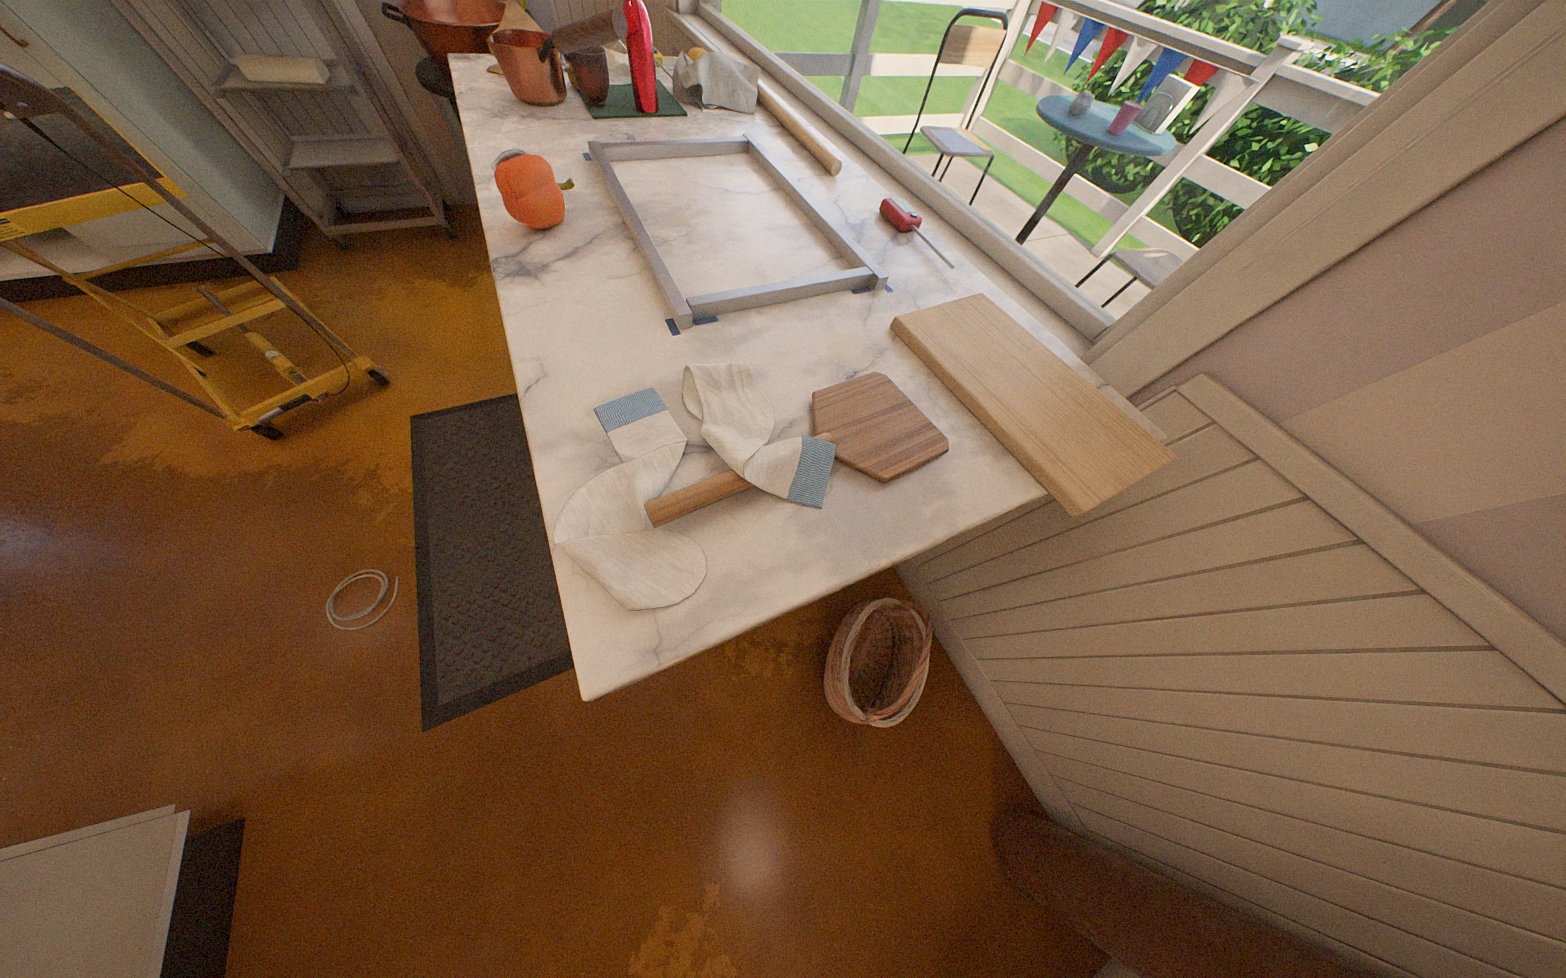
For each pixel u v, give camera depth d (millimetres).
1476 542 327
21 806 766
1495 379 298
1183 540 510
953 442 386
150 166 817
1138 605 587
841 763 942
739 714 971
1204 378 438
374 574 1048
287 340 1422
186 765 820
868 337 456
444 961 722
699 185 602
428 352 1462
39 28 993
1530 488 300
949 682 1061
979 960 795
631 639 265
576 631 264
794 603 289
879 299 497
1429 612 357
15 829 749
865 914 812
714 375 378
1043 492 367
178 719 856
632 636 266
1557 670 309
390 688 924
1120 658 641
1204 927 530
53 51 1007
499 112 659
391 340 1473
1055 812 902
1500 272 284
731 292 442
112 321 1384
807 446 330
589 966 737
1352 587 393
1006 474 373
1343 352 356
